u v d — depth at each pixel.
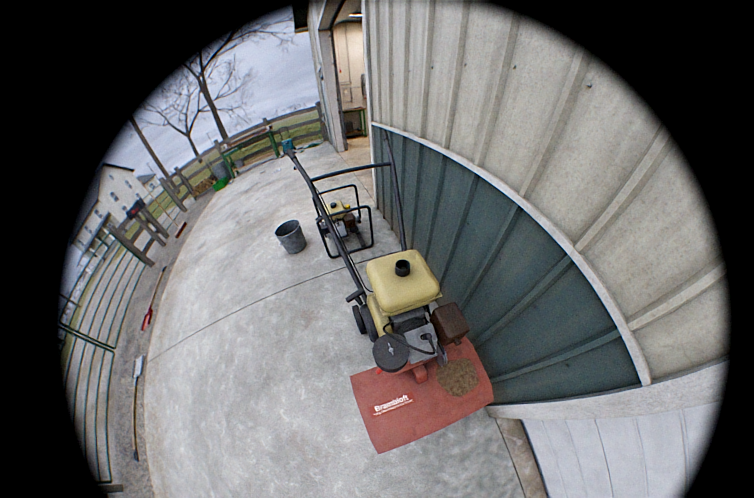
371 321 0.615
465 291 0.926
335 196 2.037
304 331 1.251
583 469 0.473
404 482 0.862
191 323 1.276
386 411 0.715
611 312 0.256
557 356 0.458
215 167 2.602
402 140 0.783
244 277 1.487
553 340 0.479
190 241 1.949
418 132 0.649
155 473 0.580
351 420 1.016
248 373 1.109
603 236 0.232
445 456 0.924
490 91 0.247
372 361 1.169
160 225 1.938
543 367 0.536
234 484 0.755
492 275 0.683
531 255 0.466
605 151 0.129
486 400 0.763
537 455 0.826
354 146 3.249
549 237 0.379
